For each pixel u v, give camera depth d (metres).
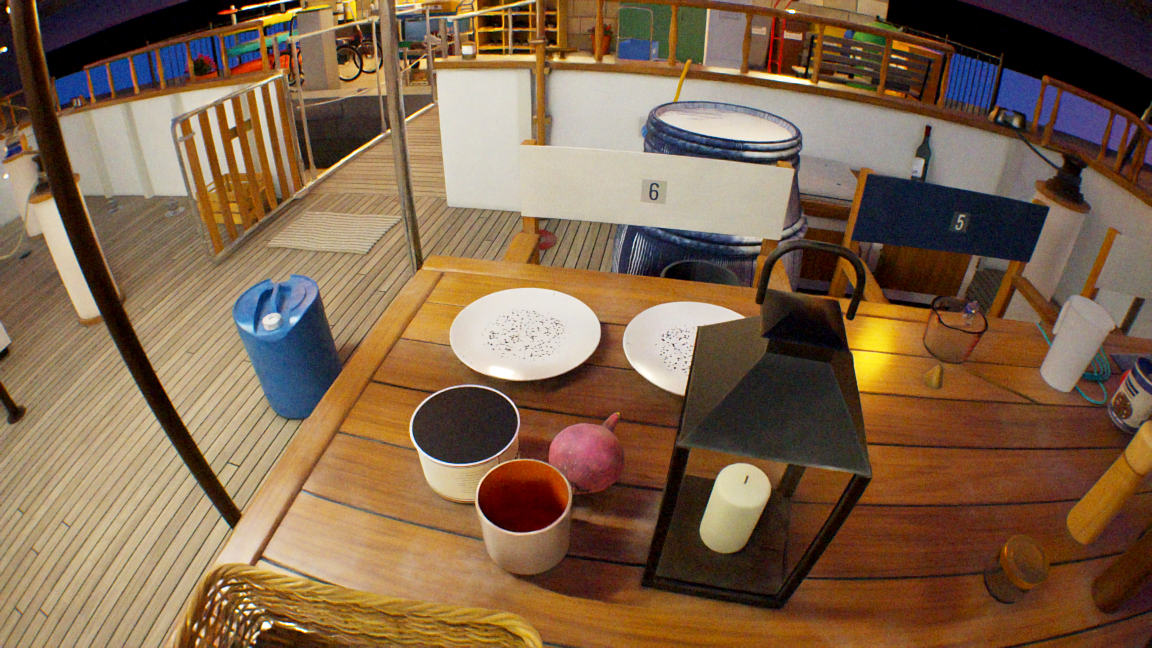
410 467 0.541
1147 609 0.281
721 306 0.794
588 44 7.824
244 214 2.474
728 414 0.317
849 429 0.298
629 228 1.370
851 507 0.308
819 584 0.417
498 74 2.413
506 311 0.764
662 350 0.693
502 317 0.752
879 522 0.466
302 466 0.530
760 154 1.128
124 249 2.544
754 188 1.021
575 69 2.311
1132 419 0.492
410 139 3.919
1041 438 0.528
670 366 0.667
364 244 2.499
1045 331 0.724
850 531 0.462
